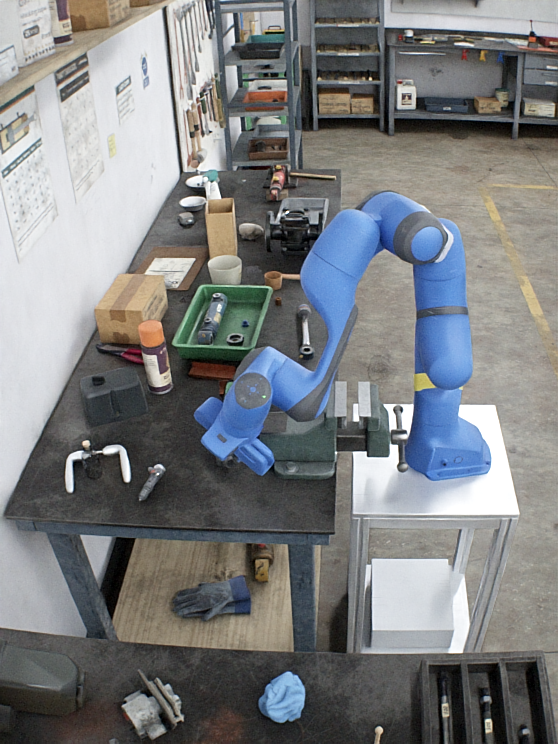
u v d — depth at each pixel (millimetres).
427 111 6428
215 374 1955
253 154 4559
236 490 1605
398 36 6107
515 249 4508
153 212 3007
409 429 1850
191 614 2144
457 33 6456
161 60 3021
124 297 2102
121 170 2543
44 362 1912
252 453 1489
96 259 2315
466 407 1912
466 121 6935
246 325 2148
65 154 2002
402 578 2160
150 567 2321
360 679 1201
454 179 5557
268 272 2346
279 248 2591
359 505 1640
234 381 1409
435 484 1682
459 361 1456
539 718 1097
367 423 1541
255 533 1532
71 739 1110
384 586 2139
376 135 6552
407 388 3355
